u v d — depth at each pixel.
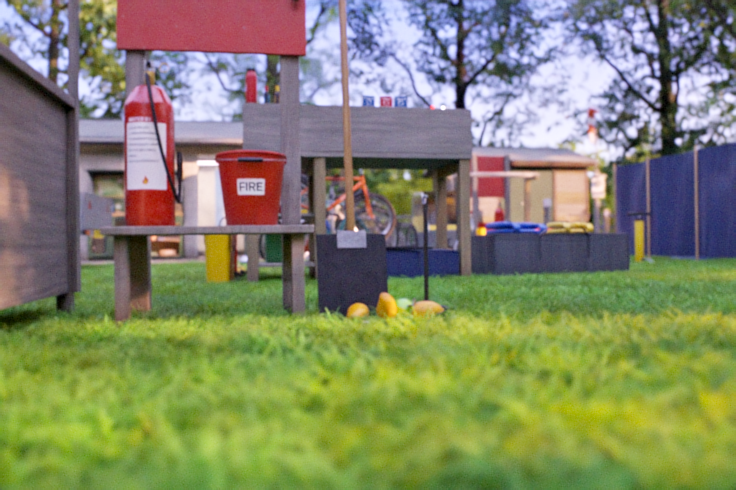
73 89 2.061
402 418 0.793
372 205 7.139
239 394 0.871
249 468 0.552
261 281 3.587
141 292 2.013
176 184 11.221
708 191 5.662
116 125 12.198
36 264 1.763
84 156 10.984
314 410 0.855
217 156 1.908
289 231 1.865
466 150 3.844
